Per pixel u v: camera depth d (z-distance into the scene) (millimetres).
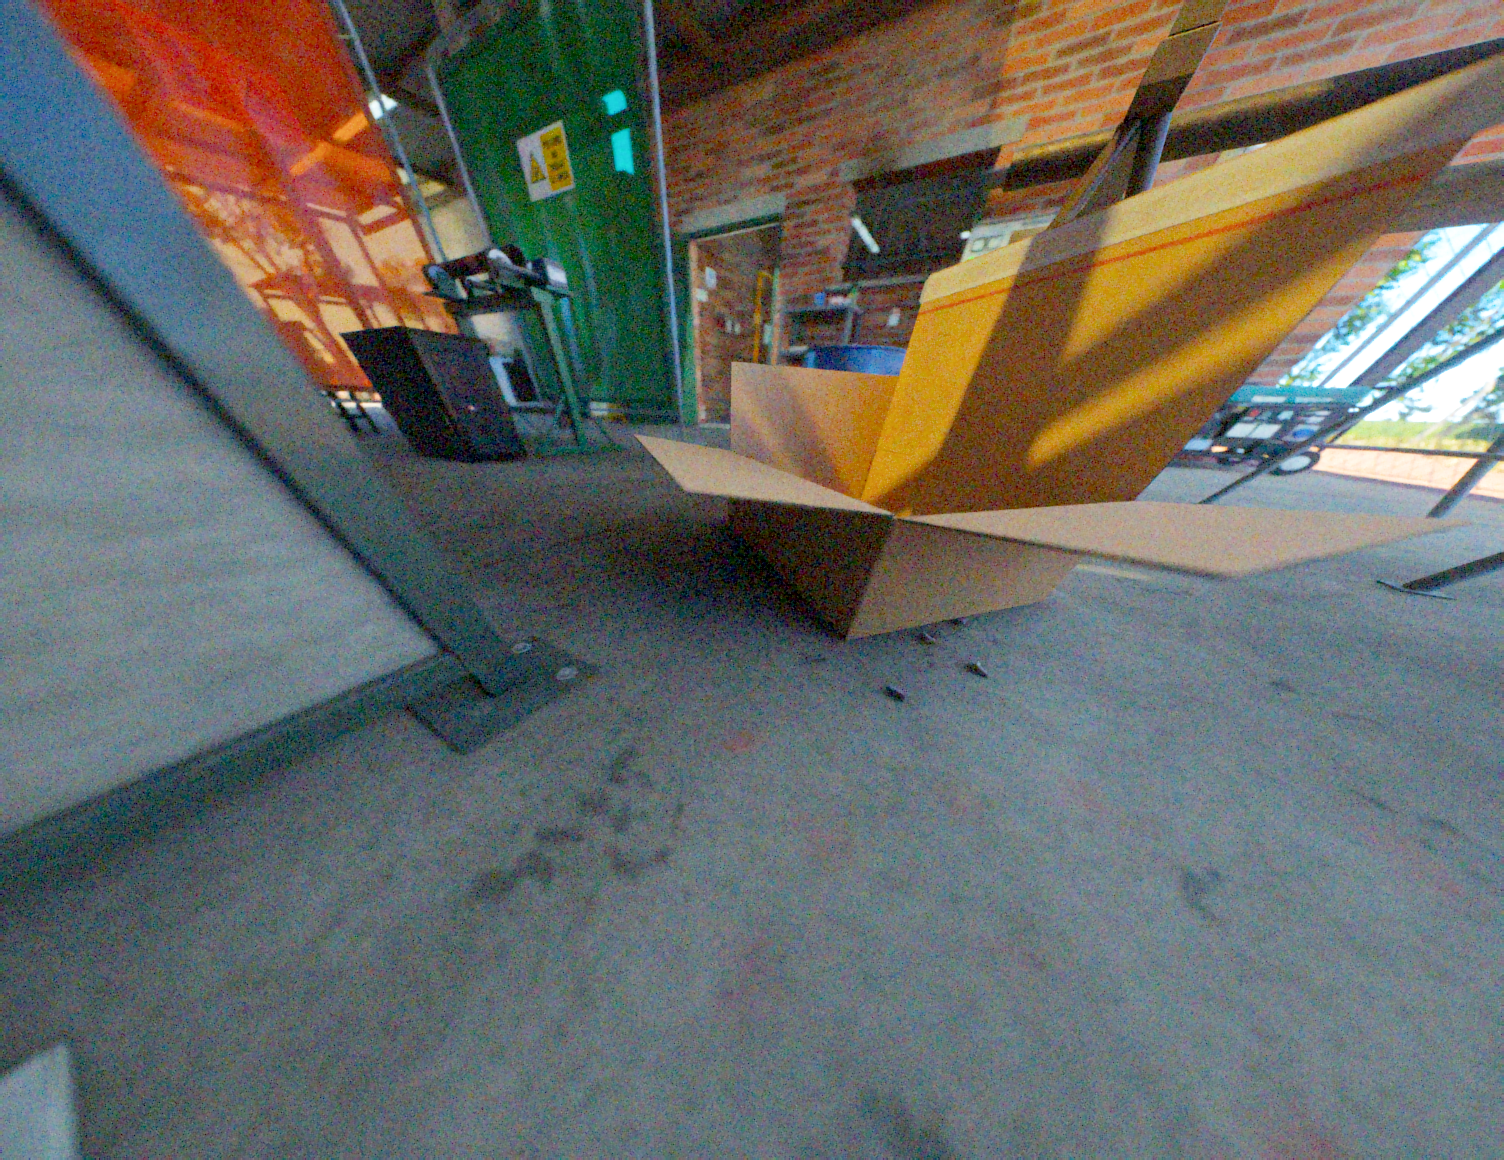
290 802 203
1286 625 436
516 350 4636
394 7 2266
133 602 131
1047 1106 123
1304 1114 124
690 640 359
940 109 2167
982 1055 132
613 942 156
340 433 150
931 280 517
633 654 335
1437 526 201
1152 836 205
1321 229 243
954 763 243
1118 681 328
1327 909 177
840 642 366
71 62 87
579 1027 134
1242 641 399
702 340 4380
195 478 131
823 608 397
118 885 167
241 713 167
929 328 537
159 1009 134
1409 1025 143
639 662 325
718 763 236
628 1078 125
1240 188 269
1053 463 422
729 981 147
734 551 585
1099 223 343
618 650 339
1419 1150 118
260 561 152
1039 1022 140
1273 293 265
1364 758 261
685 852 188
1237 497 1249
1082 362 377
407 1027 133
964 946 159
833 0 2121
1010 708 292
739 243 4235
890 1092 124
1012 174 634
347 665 193
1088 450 388
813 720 272
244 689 164
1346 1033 141
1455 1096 128
